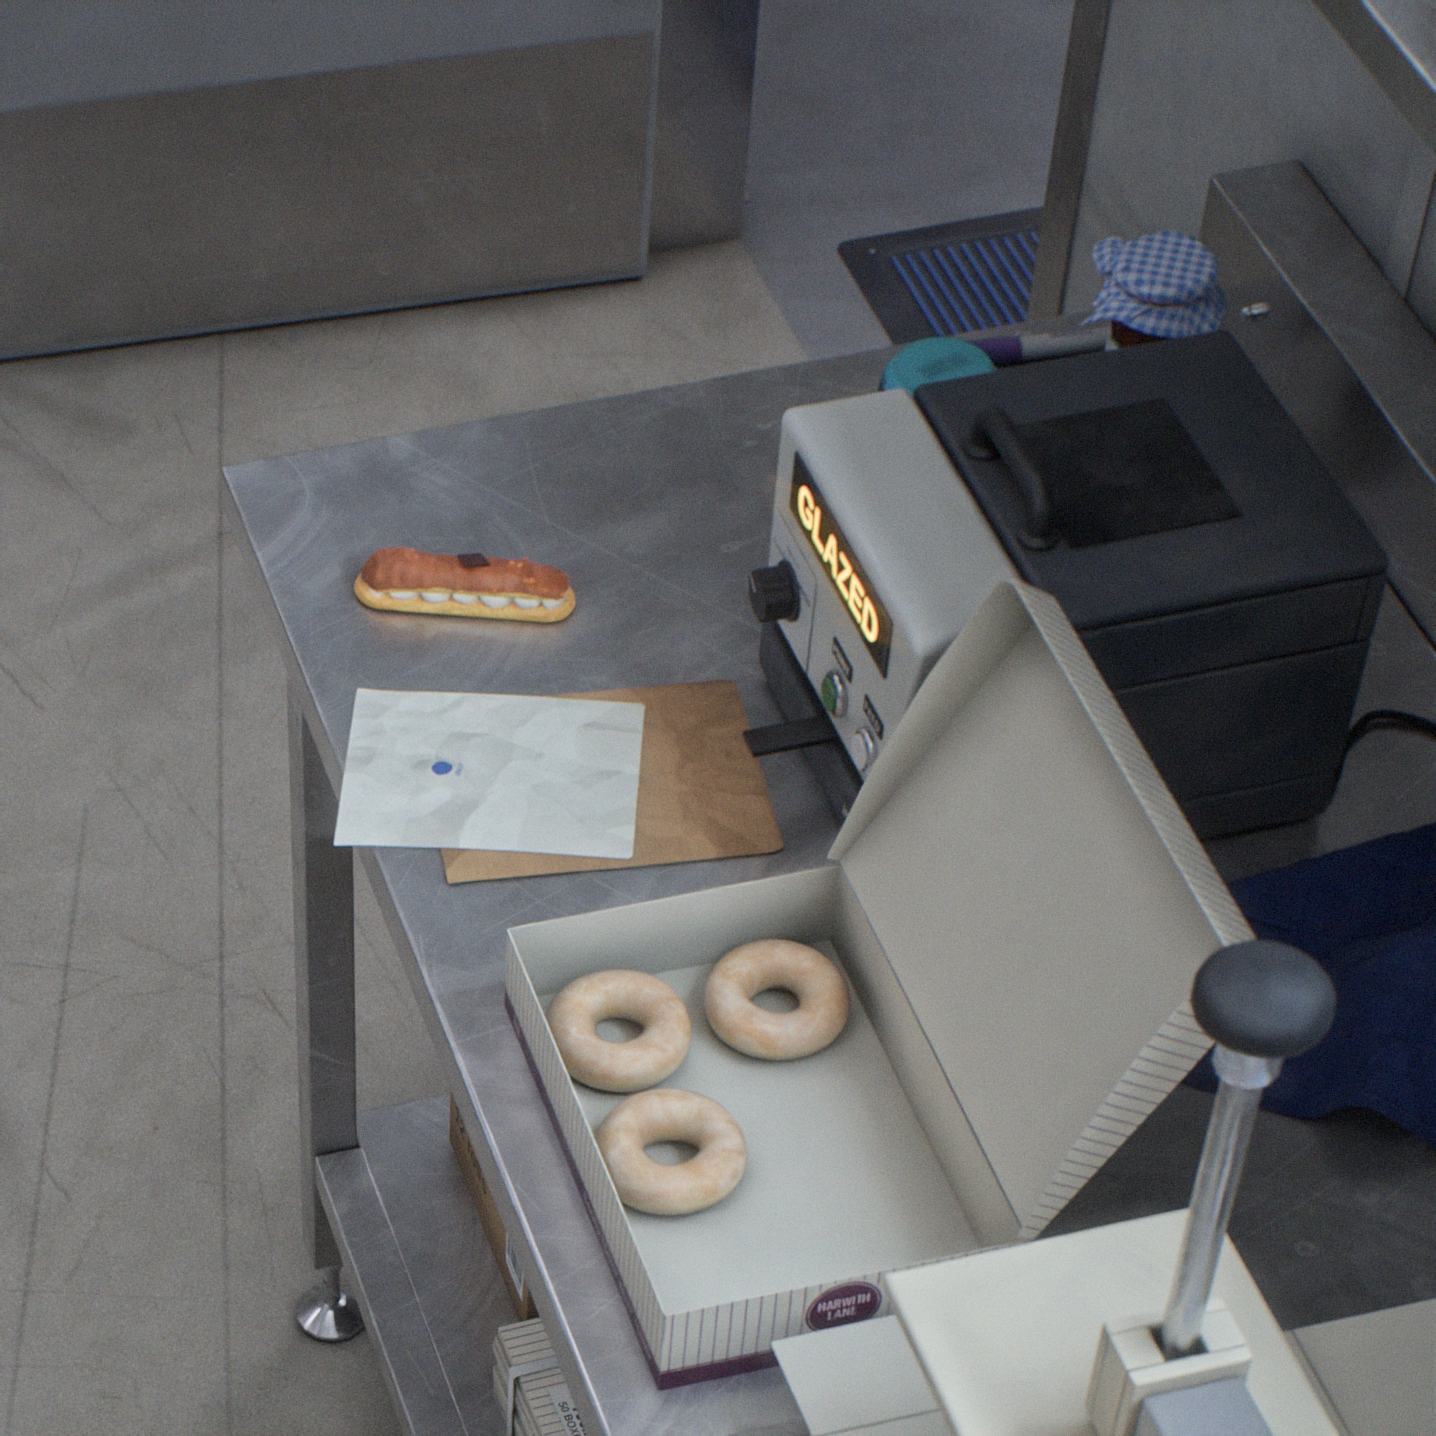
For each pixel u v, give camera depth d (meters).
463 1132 3.070
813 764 2.430
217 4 3.947
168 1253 3.379
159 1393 3.276
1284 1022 1.578
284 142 4.085
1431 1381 2.049
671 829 2.413
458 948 2.350
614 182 4.199
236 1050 3.540
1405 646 2.510
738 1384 2.120
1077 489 2.286
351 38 4.006
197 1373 3.289
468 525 2.618
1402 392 2.526
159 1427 3.252
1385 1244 2.174
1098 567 2.240
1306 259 2.625
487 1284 3.033
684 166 4.265
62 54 3.959
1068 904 2.115
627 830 2.410
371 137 4.100
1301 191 2.678
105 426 4.161
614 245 4.262
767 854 2.397
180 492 4.082
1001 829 2.174
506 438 2.680
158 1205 3.417
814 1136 2.236
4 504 4.077
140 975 3.607
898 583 2.235
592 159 4.171
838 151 4.465
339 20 3.987
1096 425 2.326
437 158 4.135
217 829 3.736
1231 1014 1.583
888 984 2.247
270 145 4.085
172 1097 3.503
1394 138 2.565
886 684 2.261
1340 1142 2.226
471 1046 2.295
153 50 3.975
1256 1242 2.178
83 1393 3.278
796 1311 2.093
